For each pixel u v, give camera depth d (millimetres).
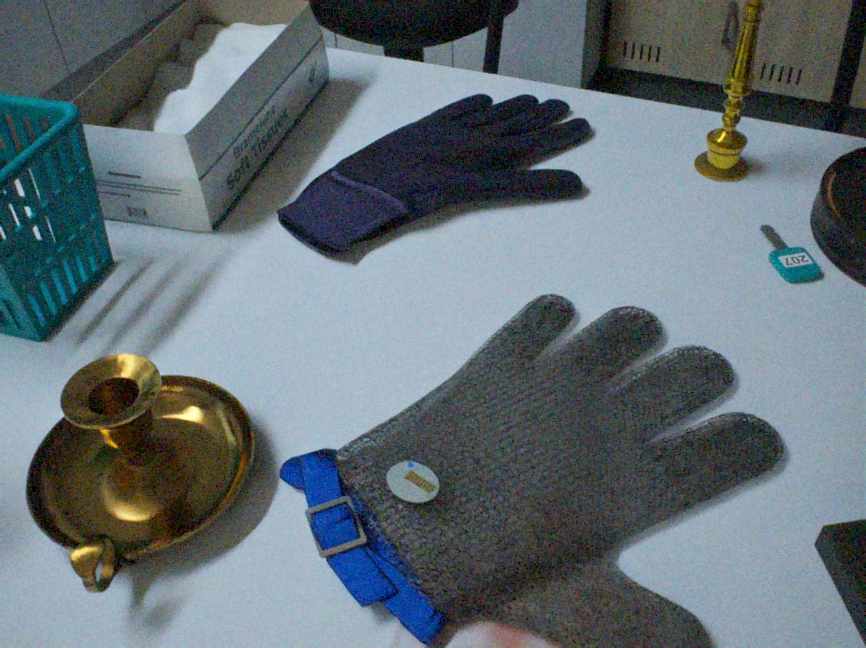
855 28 929
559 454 431
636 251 563
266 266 568
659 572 393
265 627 381
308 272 561
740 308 519
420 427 462
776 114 2051
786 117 2046
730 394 469
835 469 430
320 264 567
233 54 710
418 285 547
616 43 2050
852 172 573
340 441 457
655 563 396
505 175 609
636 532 402
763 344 496
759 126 669
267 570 402
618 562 397
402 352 504
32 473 430
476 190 591
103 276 568
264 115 639
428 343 508
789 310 516
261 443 458
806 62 1895
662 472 433
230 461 447
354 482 422
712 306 521
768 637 367
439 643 372
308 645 374
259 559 407
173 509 427
